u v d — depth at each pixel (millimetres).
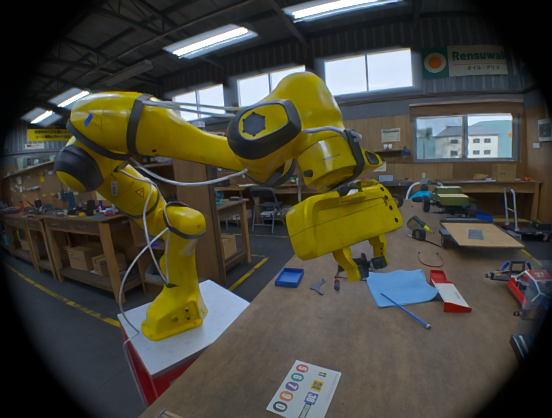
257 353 497
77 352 1427
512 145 3426
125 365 1351
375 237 363
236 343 531
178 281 755
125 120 369
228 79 4929
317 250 285
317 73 4280
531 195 3171
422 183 2988
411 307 610
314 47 4201
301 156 356
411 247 1024
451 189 1401
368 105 4079
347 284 761
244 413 360
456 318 541
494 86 3287
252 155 347
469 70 3358
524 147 3296
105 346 1513
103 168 480
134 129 375
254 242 3639
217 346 523
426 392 363
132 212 642
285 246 3369
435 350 454
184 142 449
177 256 735
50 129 6243
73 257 2496
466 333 485
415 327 532
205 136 473
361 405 359
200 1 3340
